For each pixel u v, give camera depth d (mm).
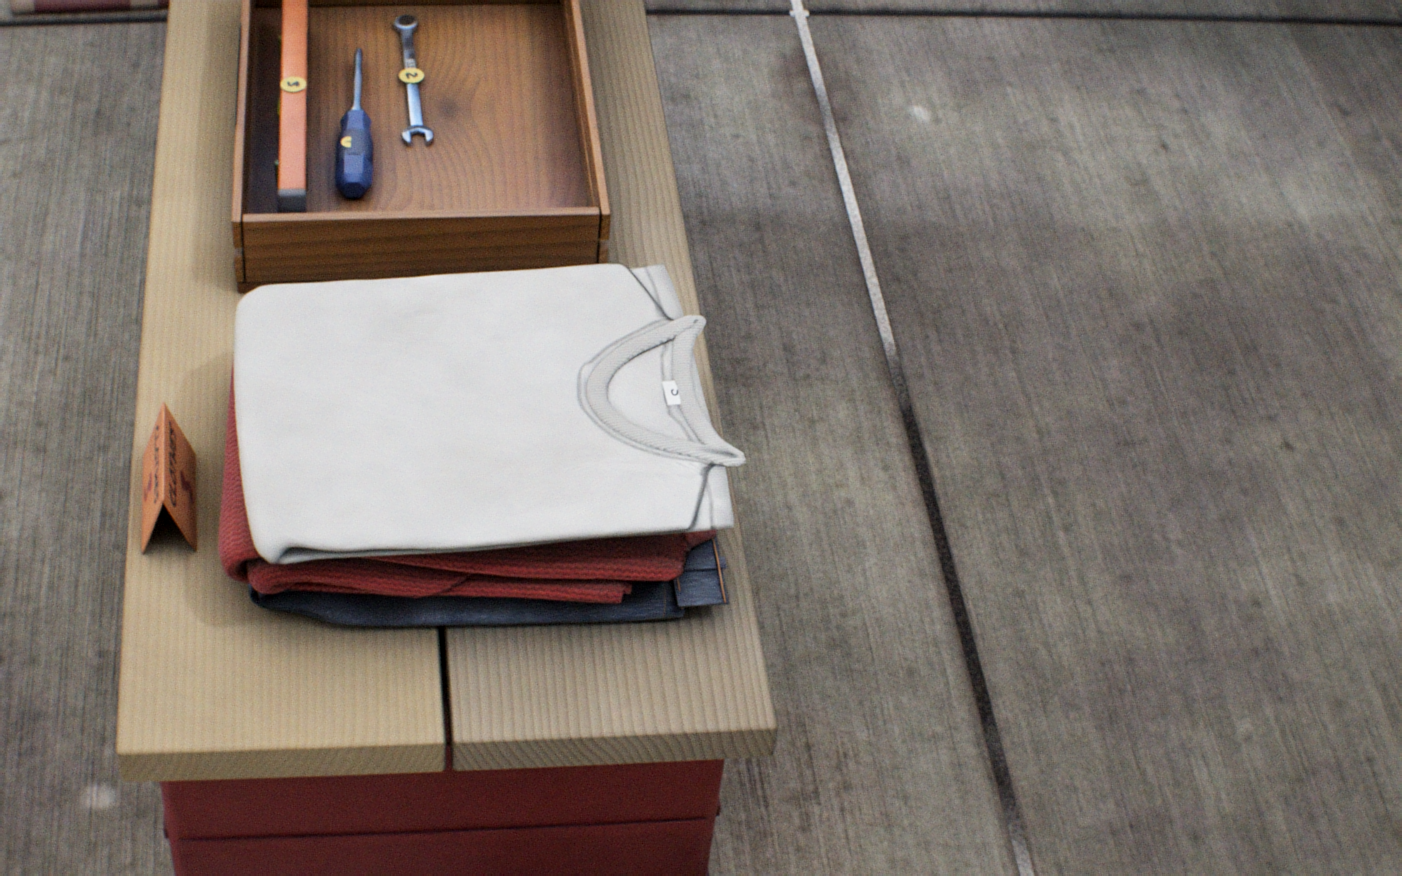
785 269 2579
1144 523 2347
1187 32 2999
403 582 1562
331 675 1572
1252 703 2188
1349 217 2748
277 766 1537
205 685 1555
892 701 2153
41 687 2070
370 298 1690
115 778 2007
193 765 1526
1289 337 2577
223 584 1620
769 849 2021
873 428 2410
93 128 2653
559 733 1555
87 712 2055
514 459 1596
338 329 1665
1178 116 2860
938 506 2342
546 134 2000
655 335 1701
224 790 1656
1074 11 3009
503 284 1717
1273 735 2162
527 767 1572
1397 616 2285
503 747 1552
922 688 2167
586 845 1762
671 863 1794
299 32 1994
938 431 2416
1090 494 2370
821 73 2855
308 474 1562
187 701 1543
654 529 1558
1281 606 2282
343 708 1552
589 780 1701
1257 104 2897
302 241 1806
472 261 1845
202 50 2066
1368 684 2217
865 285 2572
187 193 1920
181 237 1880
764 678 1605
